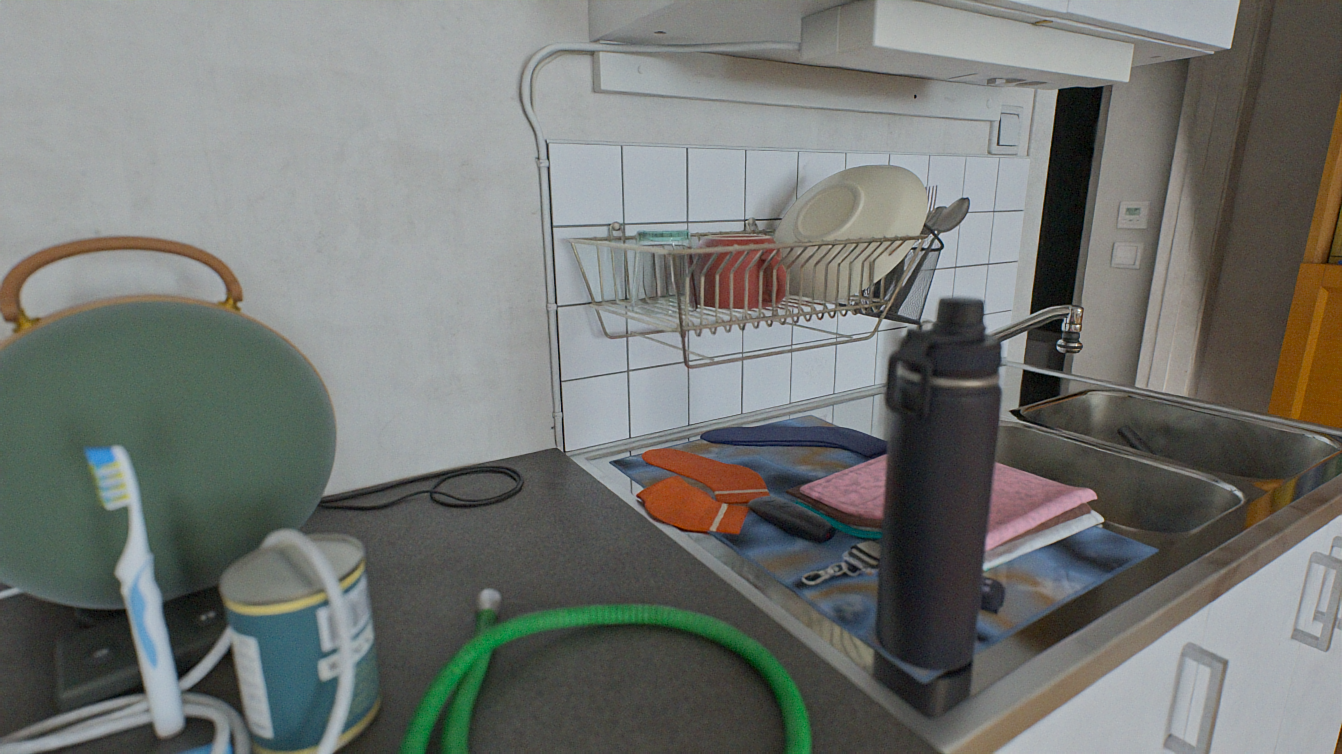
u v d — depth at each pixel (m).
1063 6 0.722
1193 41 0.880
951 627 0.484
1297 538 0.718
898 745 0.408
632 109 0.864
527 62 0.784
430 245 0.768
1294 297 1.517
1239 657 0.709
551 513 0.712
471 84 0.756
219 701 0.444
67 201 0.602
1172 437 1.130
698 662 0.482
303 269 0.707
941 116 1.141
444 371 0.805
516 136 0.794
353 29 0.687
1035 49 0.769
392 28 0.705
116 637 0.487
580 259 0.860
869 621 0.554
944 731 0.437
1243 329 1.853
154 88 0.617
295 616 0.380
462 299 0.799
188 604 0.524
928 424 0.453
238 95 0.649
